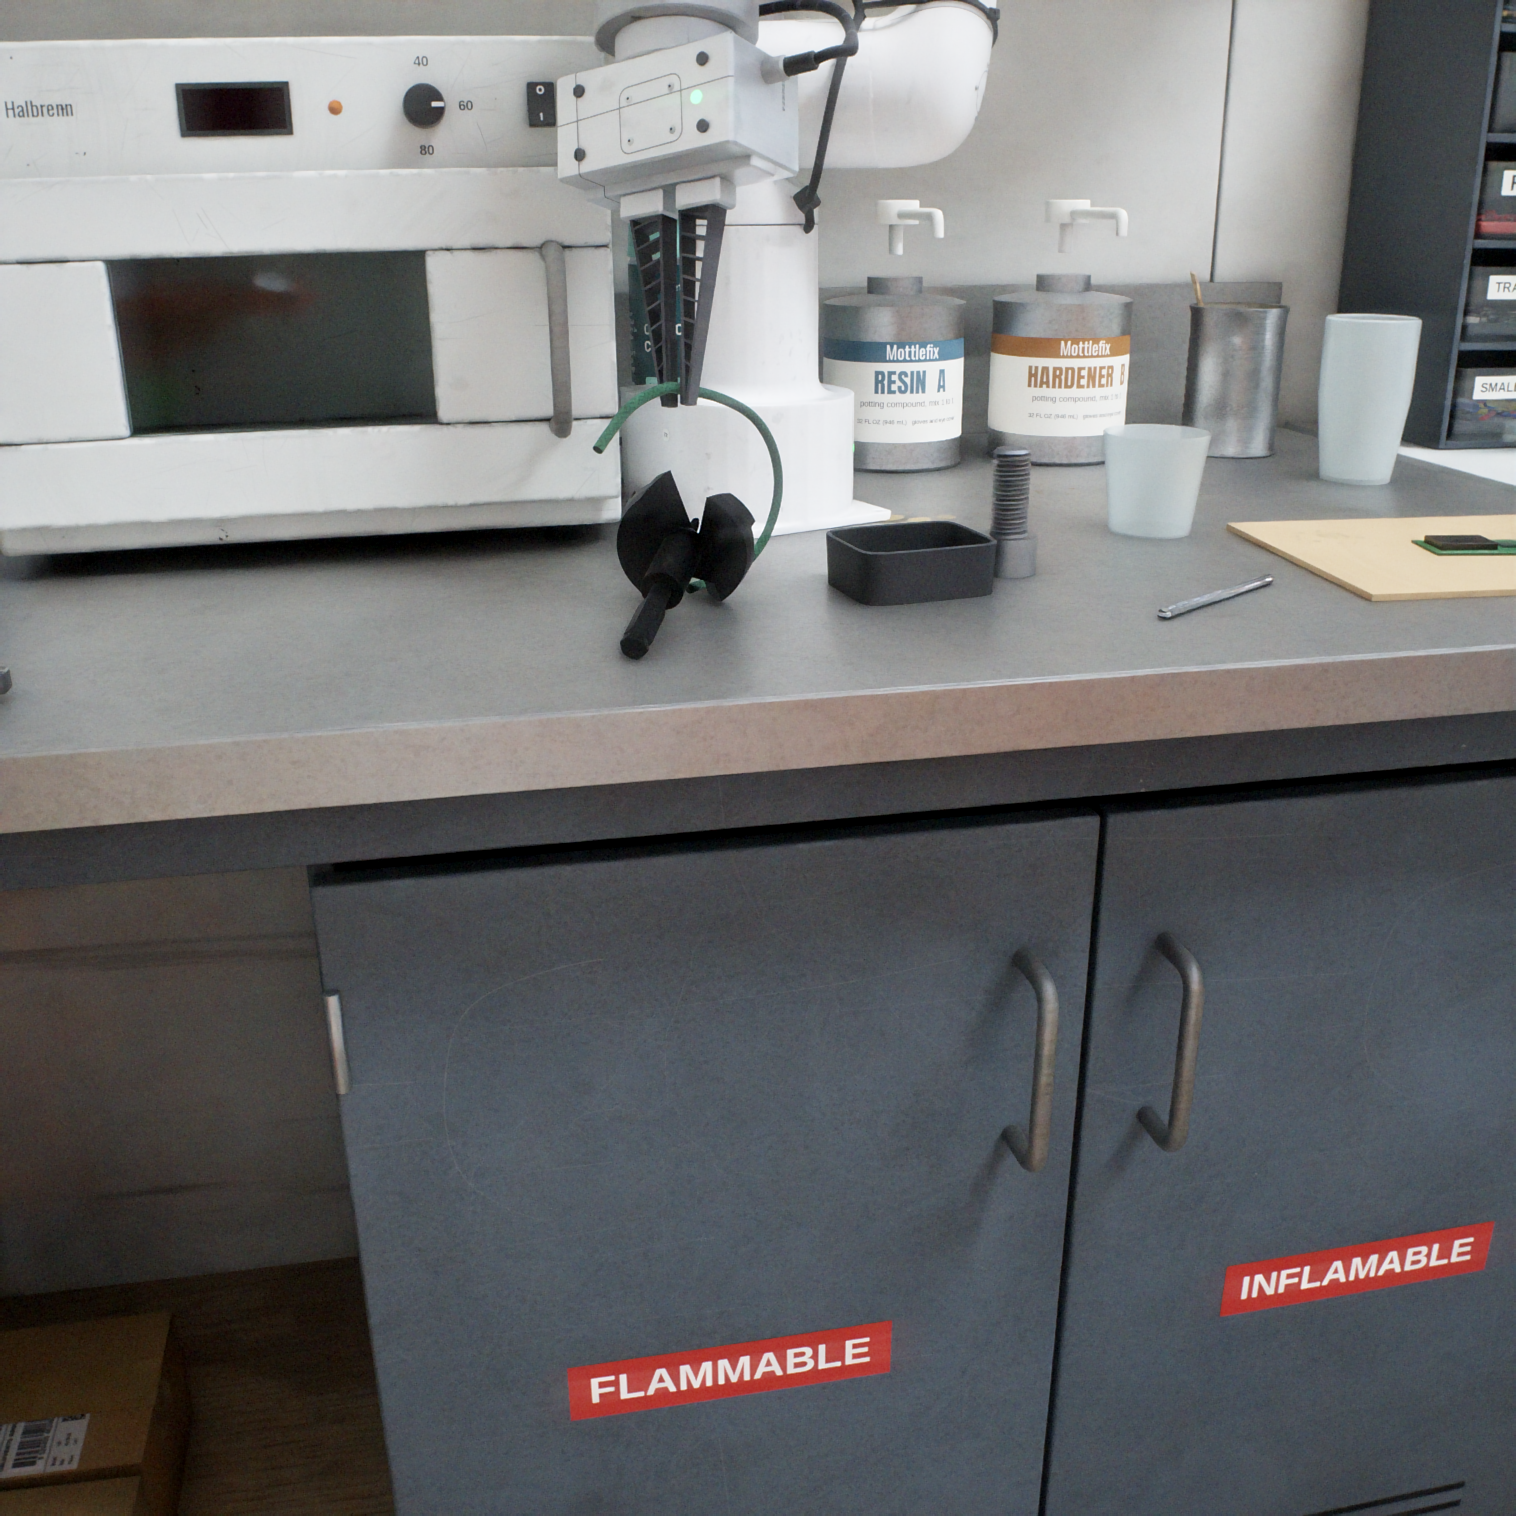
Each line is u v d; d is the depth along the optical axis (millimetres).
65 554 816
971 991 711
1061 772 680
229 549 859
